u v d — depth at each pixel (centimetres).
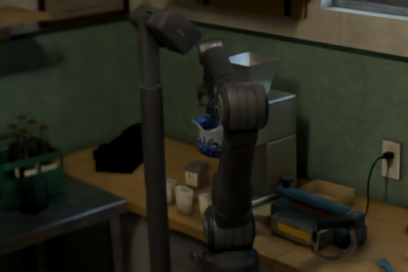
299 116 294.2
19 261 310.5
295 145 281.0
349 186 285.5
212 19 313.5
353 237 233.2
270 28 295.2
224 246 208.8
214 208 204.2
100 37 322.8
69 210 258.1
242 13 302.7
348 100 278.6
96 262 302.5
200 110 327.6
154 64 194.3
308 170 296.4
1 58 291.1
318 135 290.2
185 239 265.4
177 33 188.8
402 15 265.6
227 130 183.5
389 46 263.8
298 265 231.2
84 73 320.0
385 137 271.6
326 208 245.5
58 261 321.3
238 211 202.5
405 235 250.8
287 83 294.9
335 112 283.2
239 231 208.2
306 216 249.5
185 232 258.7
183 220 260.4
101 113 329.5
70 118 318.5
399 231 253.7
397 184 272.0
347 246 239.9
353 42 272.7
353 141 280.6
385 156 267.3
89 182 290.8
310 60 286.0
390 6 269.5
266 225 257.7
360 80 273.7
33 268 315.9
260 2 293.7
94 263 303.6
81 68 318.5
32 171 261.9
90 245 302.8
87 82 321.8
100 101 328.1
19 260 310.4
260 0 293.5
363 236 243.2
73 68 315.7
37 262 308.8
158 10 191.0
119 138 310.2
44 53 304.7
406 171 268.7
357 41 271.6
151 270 207.5
